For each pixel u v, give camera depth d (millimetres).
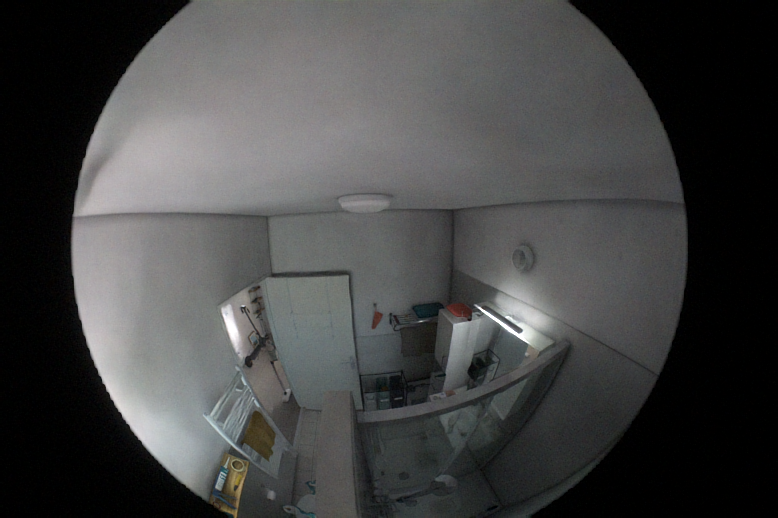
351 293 1976
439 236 2022
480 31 53
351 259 1934
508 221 1165
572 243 640
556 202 728
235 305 2852
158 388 215
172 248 548
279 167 344
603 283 429
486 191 710
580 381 401
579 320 547
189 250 682
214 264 911
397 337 2102
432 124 208
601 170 189
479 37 59
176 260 575
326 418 349
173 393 291
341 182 560
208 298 809
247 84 93
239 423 587
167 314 454
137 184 142
